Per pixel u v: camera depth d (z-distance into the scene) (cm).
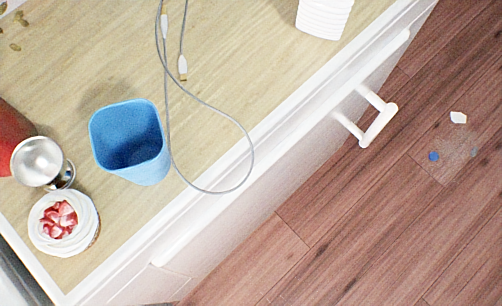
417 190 143.0
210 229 65.6
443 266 135.7
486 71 156.5
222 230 75.6
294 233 138.5
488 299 132.8
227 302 132.0
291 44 54.5
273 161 63.4
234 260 135.8
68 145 50.3
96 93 52.3
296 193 142.4
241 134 50.8
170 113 51.6
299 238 138.0
